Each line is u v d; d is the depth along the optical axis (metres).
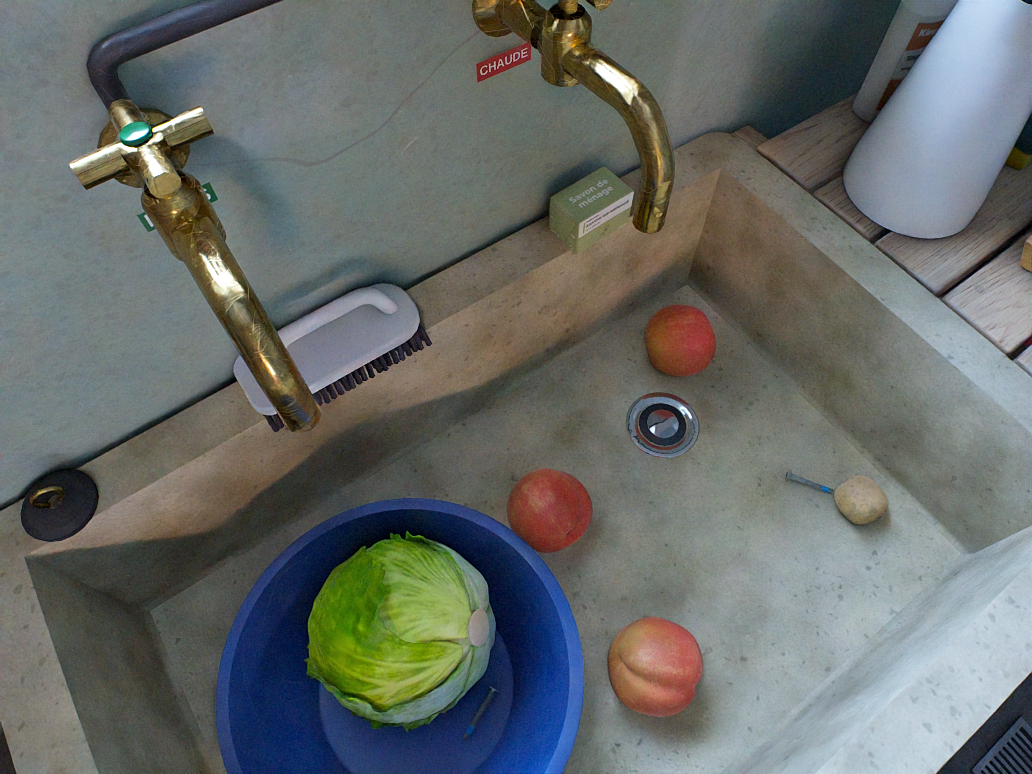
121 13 0.343
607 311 0.813
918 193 0.634
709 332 0.746
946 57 0.557
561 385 0.801
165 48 0.370
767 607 0.672
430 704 0.540
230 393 0.591
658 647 0.577
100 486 0.548
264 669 0.579
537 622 0.599
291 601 0.606
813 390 0.780
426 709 0.541
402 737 0.613
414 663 0.521
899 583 0.681
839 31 0.777
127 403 0.550
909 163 0.622
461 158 0.573
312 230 0.532
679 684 0.570
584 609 0.673
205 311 0.528
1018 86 0.538
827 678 0.637
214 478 0.595
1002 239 0.672
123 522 0.563
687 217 0.762
